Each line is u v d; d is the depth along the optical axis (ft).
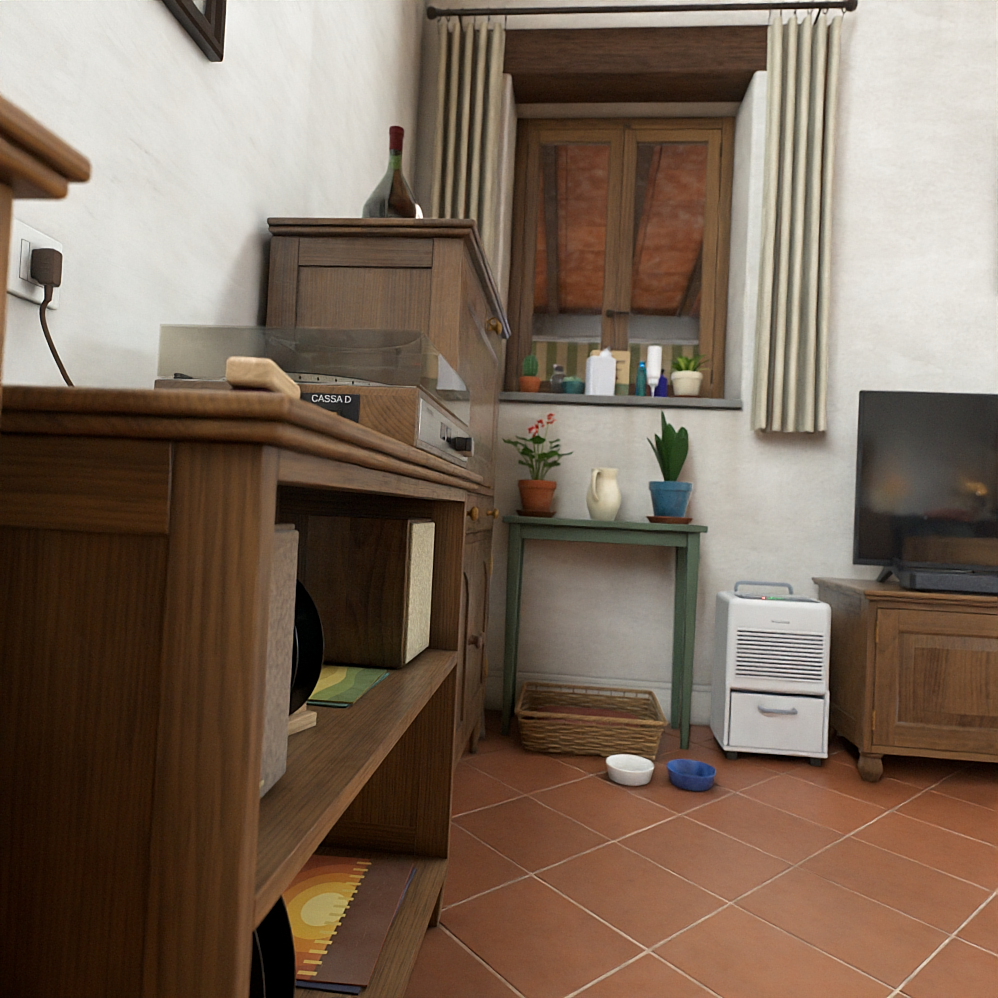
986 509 7.182
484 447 6.119
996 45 8.108
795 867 4.901
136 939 1.426
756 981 3.665
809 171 7.996
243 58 4.269
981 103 8.108
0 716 1.466
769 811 5.835
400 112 7.892
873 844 5.323
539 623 8.445
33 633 1.464
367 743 2.428
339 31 5.869
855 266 8.198
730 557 8.251
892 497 7.273
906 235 8.152
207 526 1.409
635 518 8.367
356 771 2.170
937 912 4.411
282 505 4.210
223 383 2.911
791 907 4.386
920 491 7.248
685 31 8.438
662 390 8.992
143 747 1.435
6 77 2.542
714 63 8.394
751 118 8.421
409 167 8.409
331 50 5.709
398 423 2.836
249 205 4.433
